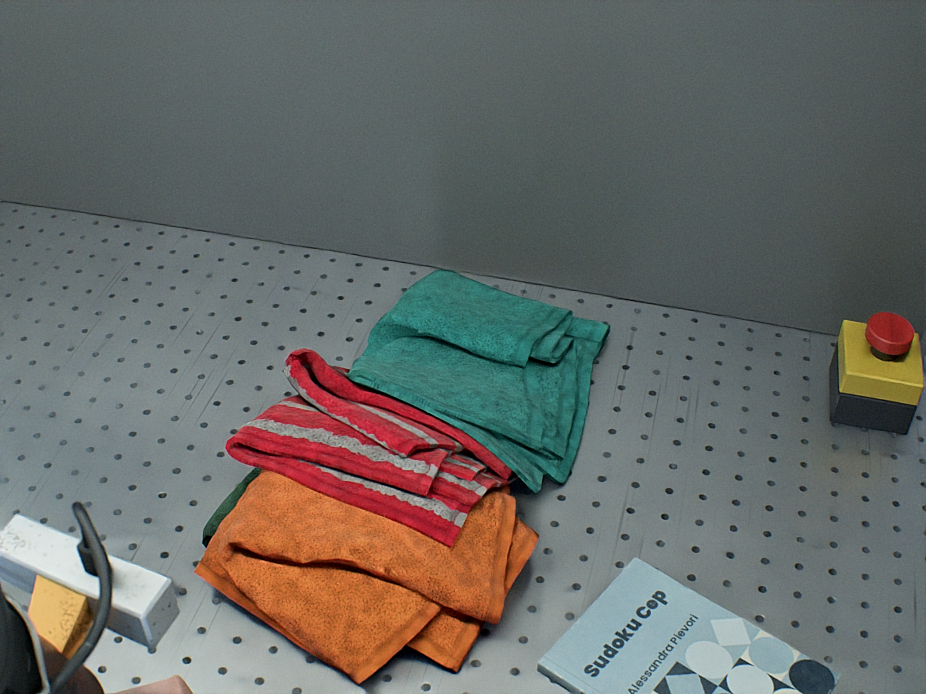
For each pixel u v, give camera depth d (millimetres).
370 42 871
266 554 664
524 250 959
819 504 773
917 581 712
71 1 916
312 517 683
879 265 868
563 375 867
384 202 967
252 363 895
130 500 776
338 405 735
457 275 945
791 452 815
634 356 903
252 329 929
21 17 940
